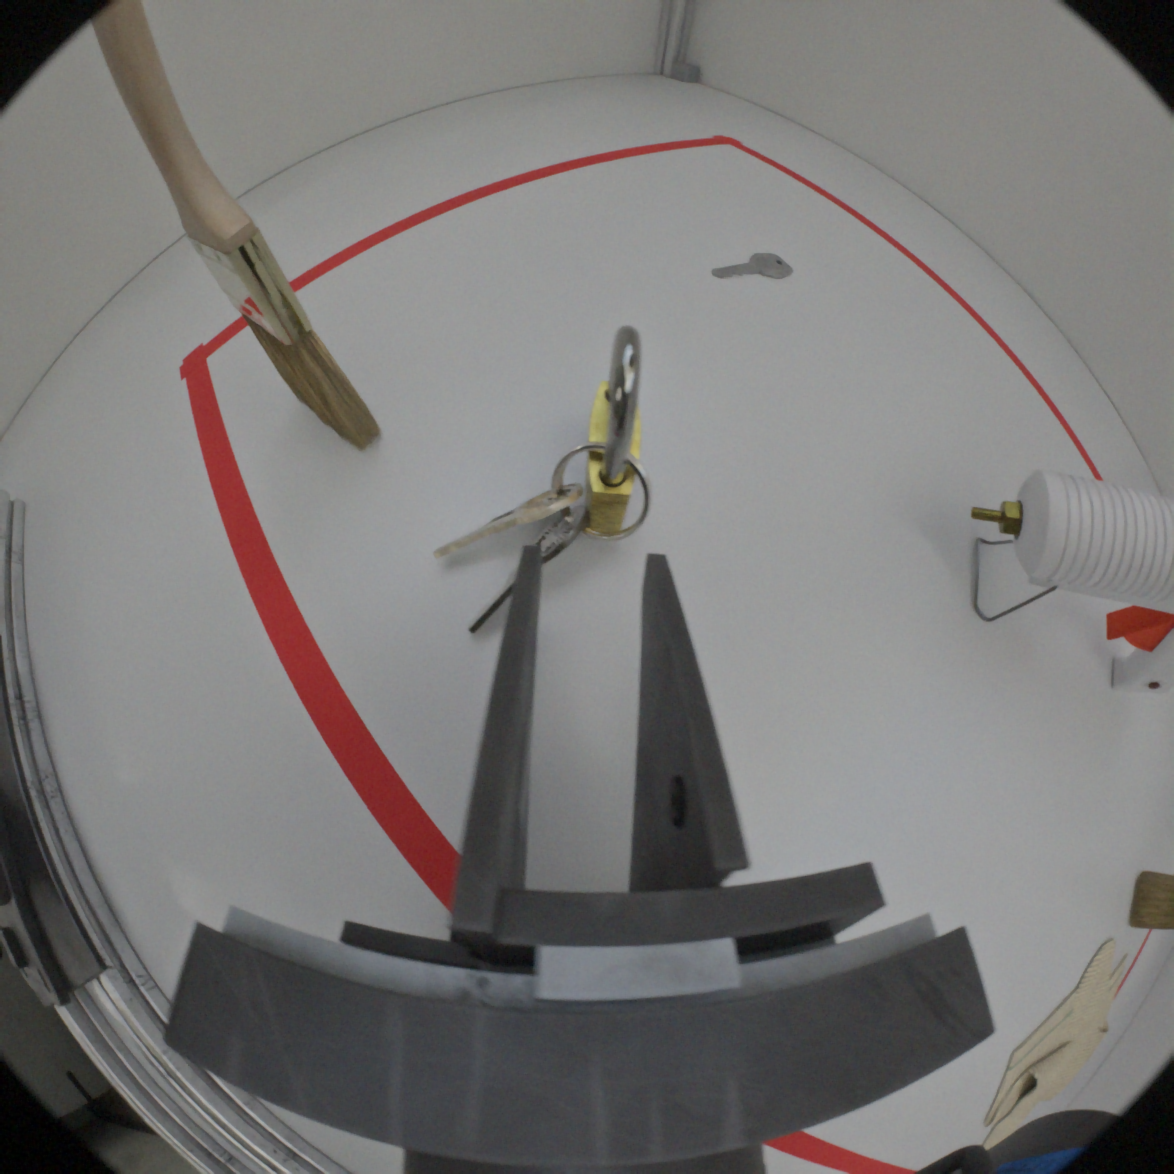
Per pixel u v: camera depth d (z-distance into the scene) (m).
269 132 0.198
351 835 0.122
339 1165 0.061
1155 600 0.071
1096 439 0.196
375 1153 0.071
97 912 0.083
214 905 0.107
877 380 0.180
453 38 0.204
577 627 0.143
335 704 0.133
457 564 0.147
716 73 0.309
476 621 0.132
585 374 0.170
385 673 0.137
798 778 0.132
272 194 0.230
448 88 0.265
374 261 0.191
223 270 0.075
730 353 0.177
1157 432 0.176
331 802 0.124
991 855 0.121
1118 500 0.076
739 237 0.206
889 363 0.185
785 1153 0.076
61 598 0.134
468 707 0.135
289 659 0.136
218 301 0.188
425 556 0.148
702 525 0.154
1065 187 0.121
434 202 0.210
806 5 0.145
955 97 0.140
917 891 0.119
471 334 0.175
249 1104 0.065
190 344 0.178
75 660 0.127
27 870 0.061
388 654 0.138
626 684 0.139
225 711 0.129
